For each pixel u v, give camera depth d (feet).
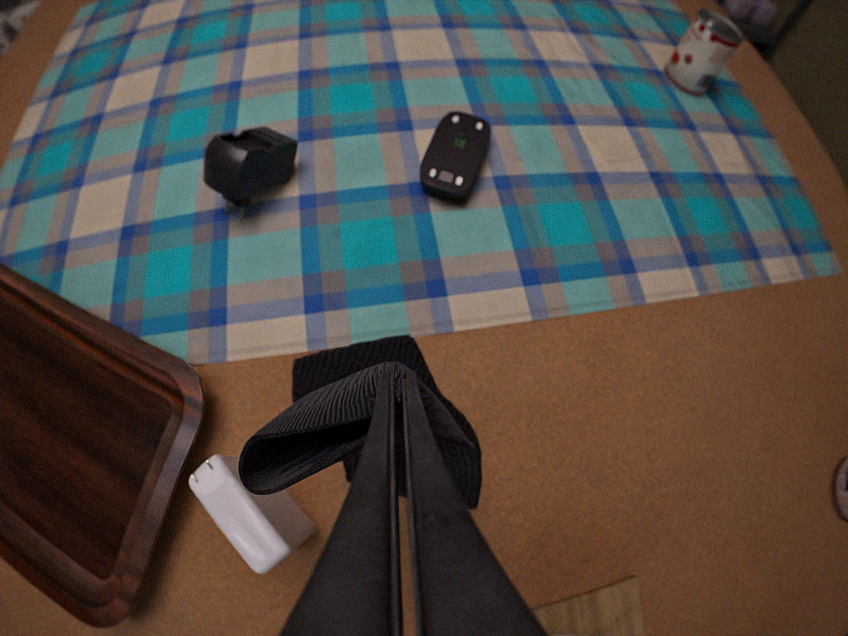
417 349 1.125
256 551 0.692
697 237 1.363
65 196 1.286
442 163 1.289
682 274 1.303
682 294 1.277
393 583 0.215
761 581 0.959
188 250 1.232
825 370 1.218
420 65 1.567
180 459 0.909
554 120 1.502
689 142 1.536
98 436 0.966
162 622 0.863
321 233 1.273
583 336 1.209
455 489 0.284
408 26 1.664
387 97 1.489
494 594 0.202
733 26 1.383
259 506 0.744
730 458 1.097
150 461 0.960
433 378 1.131
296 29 1.632
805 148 1.648
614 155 1.463
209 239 1.248
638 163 1.460
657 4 1.968
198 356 1.121
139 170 1.333
